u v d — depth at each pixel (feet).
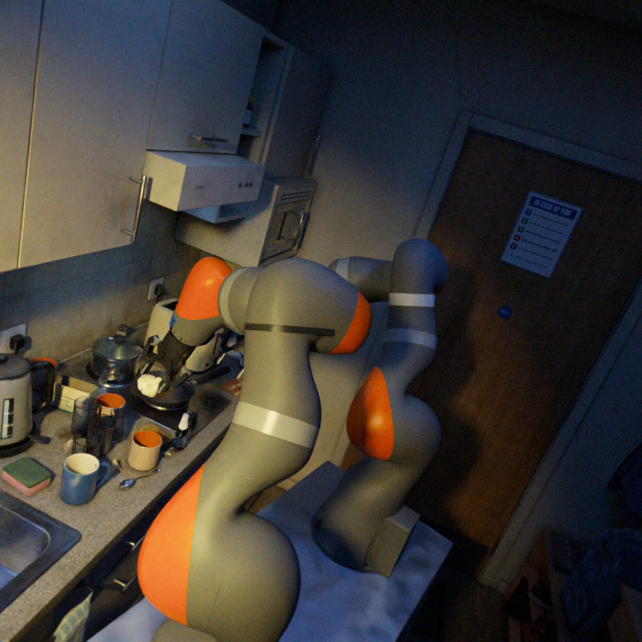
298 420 2.598
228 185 5.033
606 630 5.752
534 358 7.856
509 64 6.939
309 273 2.682
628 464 7.372
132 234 4.314
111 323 6.574
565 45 6.703
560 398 7.901
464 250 7.738
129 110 3.892
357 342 2.892
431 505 9.016
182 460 5.051
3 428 4.344
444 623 8.094
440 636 7.829
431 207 7.665
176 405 5.668
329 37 7.499
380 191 7.862
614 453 7.880
